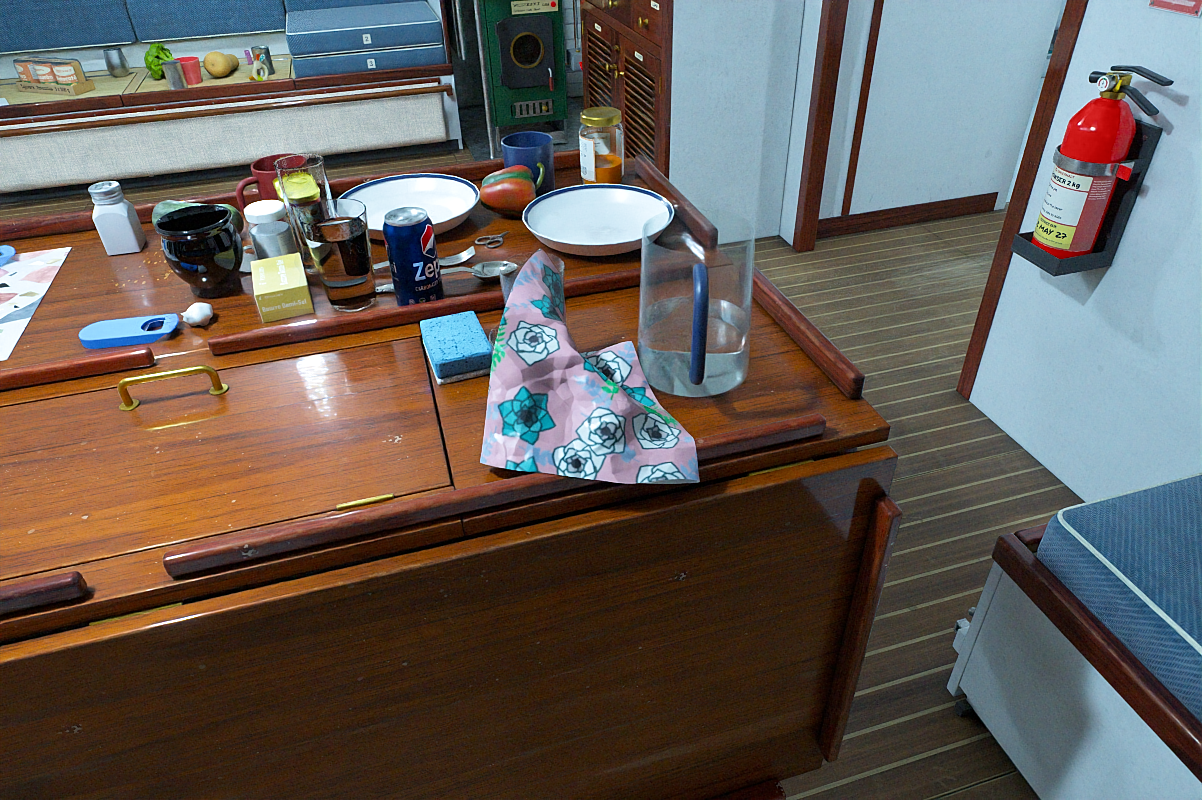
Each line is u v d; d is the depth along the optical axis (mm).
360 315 958
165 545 688
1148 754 968
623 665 855
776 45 2489
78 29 3488
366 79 3428
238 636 673
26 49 3471
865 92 2584
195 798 774
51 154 3196
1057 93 1608
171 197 3329
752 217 2813
